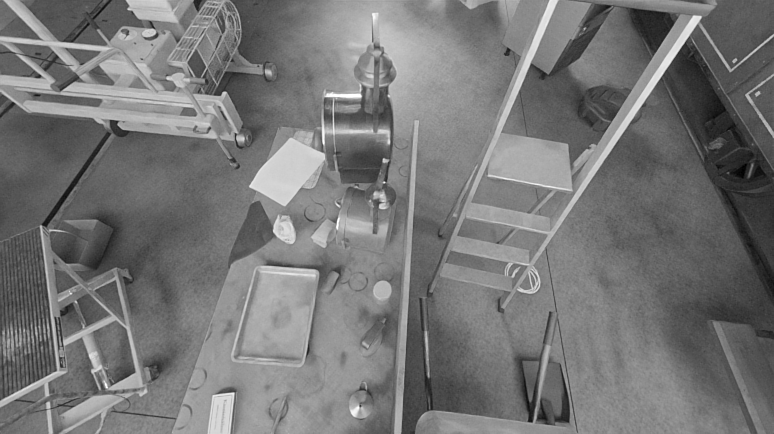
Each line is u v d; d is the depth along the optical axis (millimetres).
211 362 963
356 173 1228
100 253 1995
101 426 1462
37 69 1686
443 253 1682
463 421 1163
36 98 2667
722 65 1942
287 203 1239
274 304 1048
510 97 1063
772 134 1651
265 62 2694
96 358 1624
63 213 2153
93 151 2413
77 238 2062
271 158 1344
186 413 900
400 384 840
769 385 1533
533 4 2596
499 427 1166
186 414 899
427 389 1312
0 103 2638
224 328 1011
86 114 1970
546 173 1285
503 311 1869
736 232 2185
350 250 1149
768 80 1696
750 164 2169
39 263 1333
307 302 1054
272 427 887
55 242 1924
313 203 1242
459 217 1465
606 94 2713
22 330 1206
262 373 951
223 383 937
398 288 1084
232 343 990
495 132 1155
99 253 1987
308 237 1170
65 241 1987
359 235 944
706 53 2051
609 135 1107
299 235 1174
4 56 2913
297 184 1276
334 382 944
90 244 1925
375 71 800
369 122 983
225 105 1773
